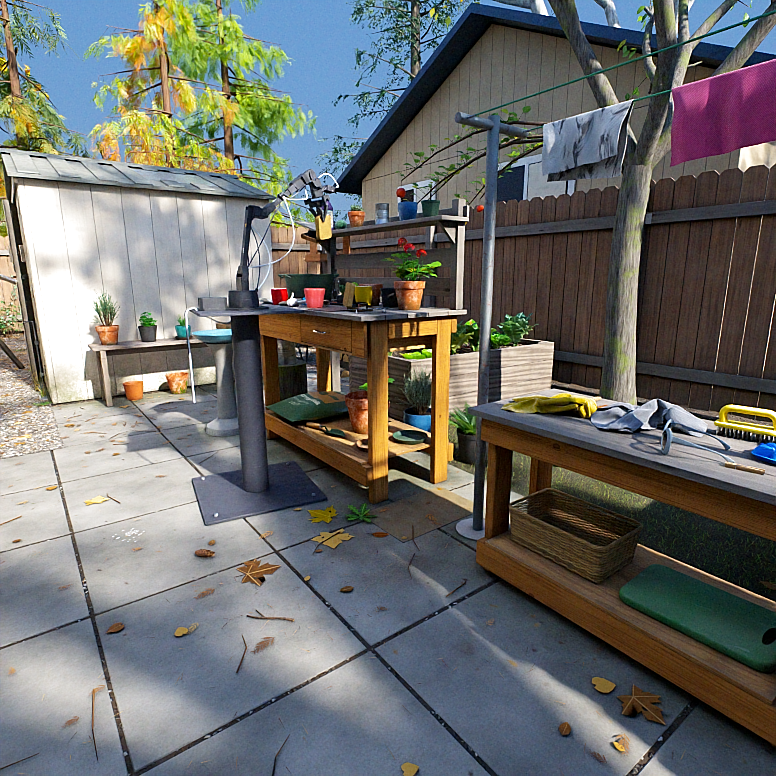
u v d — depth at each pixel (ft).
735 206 10.907
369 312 7.299
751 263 10.928
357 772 3.446
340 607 5.154
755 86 3.992
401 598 5.293
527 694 4.080
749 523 3.417
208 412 12.513
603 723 3.814
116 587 5.501
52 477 8.517
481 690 4.121
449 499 7.599
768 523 3.327
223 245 15.323
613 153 4.936
